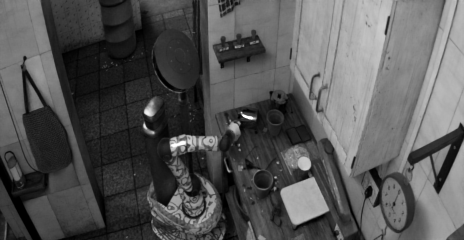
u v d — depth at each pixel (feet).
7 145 6.266
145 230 8.732
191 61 6.147
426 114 3.979
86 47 13.574
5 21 4.961
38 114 5.937
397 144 4.479
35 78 5.807
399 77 3.695
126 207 9.120
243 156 7.013
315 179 6.389
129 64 12.837
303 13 4.994
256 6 6.783
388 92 3.764
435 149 3.185
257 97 8.097
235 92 7.792
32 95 5.958
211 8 6.475
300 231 6.010
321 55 4.668
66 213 7.937
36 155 6.324
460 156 3.443
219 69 7.306
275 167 6.861
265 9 6.890
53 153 6.422
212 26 6.696
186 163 7.386
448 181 3.696
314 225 6.080
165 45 5.883
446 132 3.649
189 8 15.274
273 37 7.334
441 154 3.782
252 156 7.017
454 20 3.221
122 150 10.319
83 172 7.458
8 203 7.060
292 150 6.981
